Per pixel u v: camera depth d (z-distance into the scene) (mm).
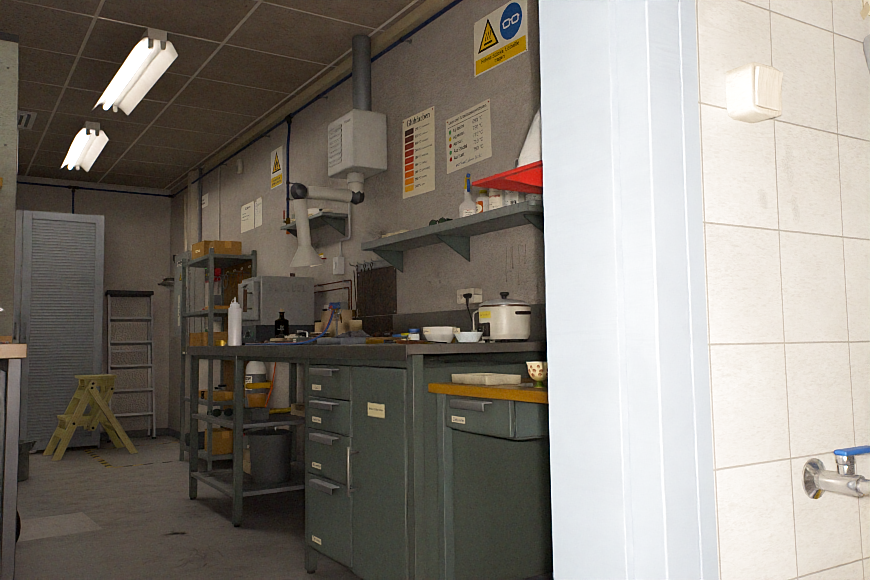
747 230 977
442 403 2300
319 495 2898
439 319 3467
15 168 2762
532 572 2597
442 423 2297
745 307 964
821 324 1050
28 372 6537
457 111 3402
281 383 5128
